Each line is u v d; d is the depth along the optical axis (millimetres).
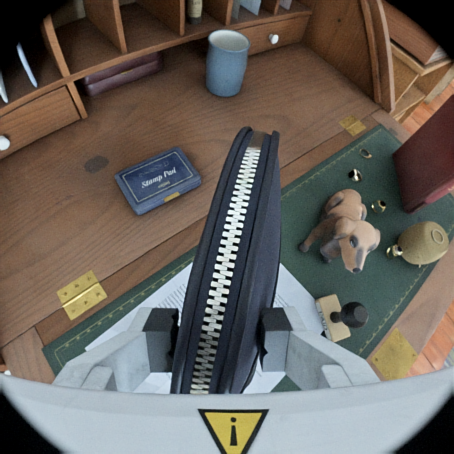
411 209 362
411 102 992
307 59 511
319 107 446
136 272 286
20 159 324
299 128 415
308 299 299
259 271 78
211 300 66
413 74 598
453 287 334
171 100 403
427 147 338
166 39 351
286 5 444
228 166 83
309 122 425
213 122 395
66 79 297
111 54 323
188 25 375
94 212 308
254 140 96
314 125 424
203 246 70
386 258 337
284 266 312
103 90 389
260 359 86
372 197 377
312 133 415
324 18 462
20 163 322
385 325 298
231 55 349
